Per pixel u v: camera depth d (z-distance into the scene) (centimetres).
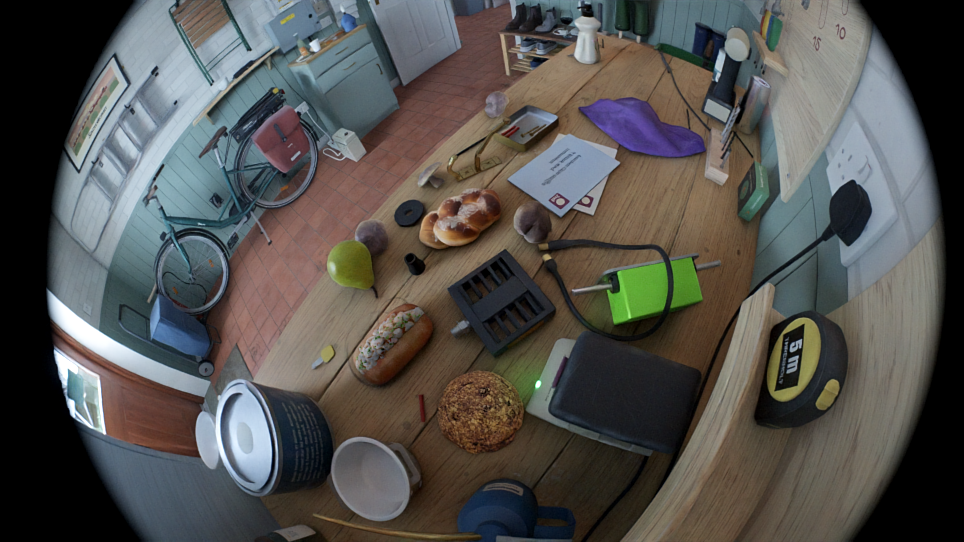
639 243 38.8
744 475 10.7
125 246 79.8
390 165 189.8
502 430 29.6
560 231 41.4
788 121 27.6
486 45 269.9
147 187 88.4
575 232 41.0
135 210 82.9
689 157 44.8
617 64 62.7
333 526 25.6
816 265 17.0
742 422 12.5
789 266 23.0
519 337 33.7
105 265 60.3
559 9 172.0
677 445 16.7
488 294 36.1
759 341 12.8
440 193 48.1
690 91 54.9
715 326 31.6
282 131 136.1
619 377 20.0
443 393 33.1
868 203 8.0
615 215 41.3
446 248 43.0
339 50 147.5
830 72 11.2
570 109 54.2
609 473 26.5
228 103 124.7
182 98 86.4
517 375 33.6
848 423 5.2
